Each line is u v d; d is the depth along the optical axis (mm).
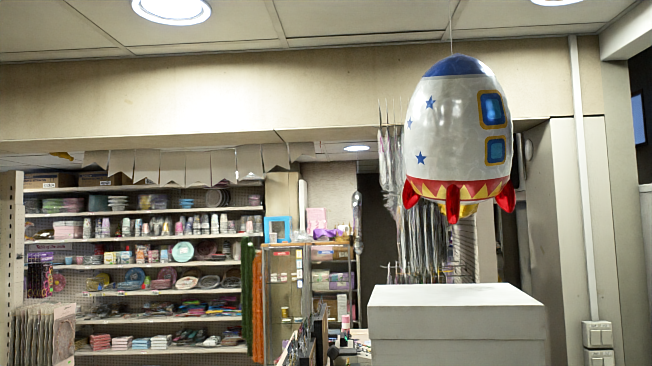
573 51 1772
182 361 5232
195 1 1422
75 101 1864
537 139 1897
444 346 826
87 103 1861
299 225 4976
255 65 1842
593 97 1771
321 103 1818
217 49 1818
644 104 3219
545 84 1784
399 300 893
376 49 1825
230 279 5108
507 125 1022
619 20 1647
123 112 1851
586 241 1715
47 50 1770
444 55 1810
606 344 1655
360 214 4374
